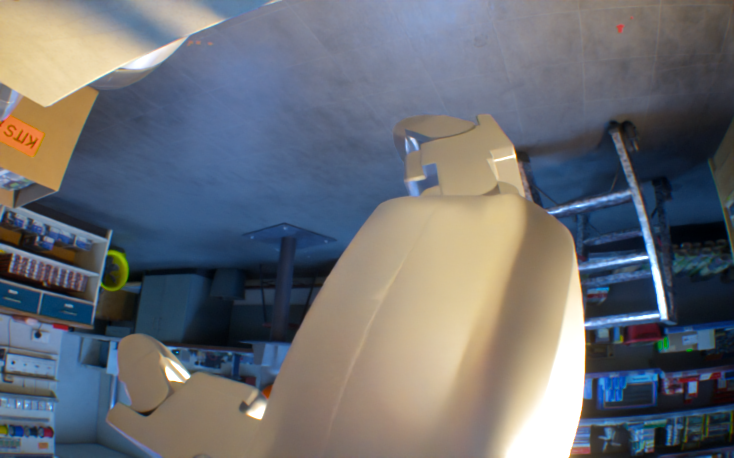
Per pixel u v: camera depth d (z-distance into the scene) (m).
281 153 1.782
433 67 1.212
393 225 0.075
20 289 2.216
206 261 3.752
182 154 1.806
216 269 4.007
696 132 1.360
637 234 1.751
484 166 0.090
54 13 0.132
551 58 1.116
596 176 1.815
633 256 1.376
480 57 1.150
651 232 1.316
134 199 2.345
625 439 2.582
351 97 1.384
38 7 0.127
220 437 0.079
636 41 0.980
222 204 2.380
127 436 0.088
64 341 4.506
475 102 1.369
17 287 2.198
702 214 2.132
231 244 3.172
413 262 0.064
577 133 1.492
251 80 1.304
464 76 1.242
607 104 1.294
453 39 1.087
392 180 1.995
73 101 1.237
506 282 0.056
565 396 0.068
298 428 0.052
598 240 1.860
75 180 2.089
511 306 0.055
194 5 0.139
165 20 0.146
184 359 4.164
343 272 0.070
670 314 1.314
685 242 2.245
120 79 0.309
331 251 3.231
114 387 4.592
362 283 0.065
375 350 0.054
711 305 2.657
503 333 0.052
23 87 0.179
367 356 0.054
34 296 2.302
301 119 1.525
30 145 1.096
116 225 2.843
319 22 1.049
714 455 1.965
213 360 4.093
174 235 3.014
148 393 0.098
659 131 1.400
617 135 1.346
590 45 1.036
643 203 1.326
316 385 0.055
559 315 0.062
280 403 0.057
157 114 1.492
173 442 0.080
